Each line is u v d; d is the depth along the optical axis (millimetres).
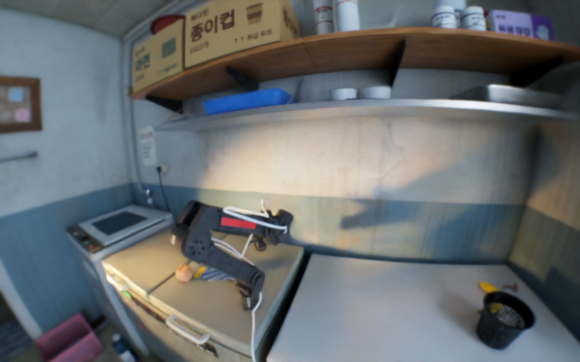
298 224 951
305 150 858
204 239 363
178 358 650
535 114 295
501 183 559
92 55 998
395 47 470
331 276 703
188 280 651
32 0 451
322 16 578
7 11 391
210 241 375
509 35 268
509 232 567
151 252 827
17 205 652
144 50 714
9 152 602
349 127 767
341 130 782
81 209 1059
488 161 570
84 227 944
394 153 721
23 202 687
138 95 801
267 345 501
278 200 963
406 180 723
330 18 580
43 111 767
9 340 578
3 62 474
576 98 255
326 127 802
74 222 1004
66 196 956
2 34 417
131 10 904
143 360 879
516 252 538
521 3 343
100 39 1019
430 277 603
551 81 341
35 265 718
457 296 479
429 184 688
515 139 502
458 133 602
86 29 896
